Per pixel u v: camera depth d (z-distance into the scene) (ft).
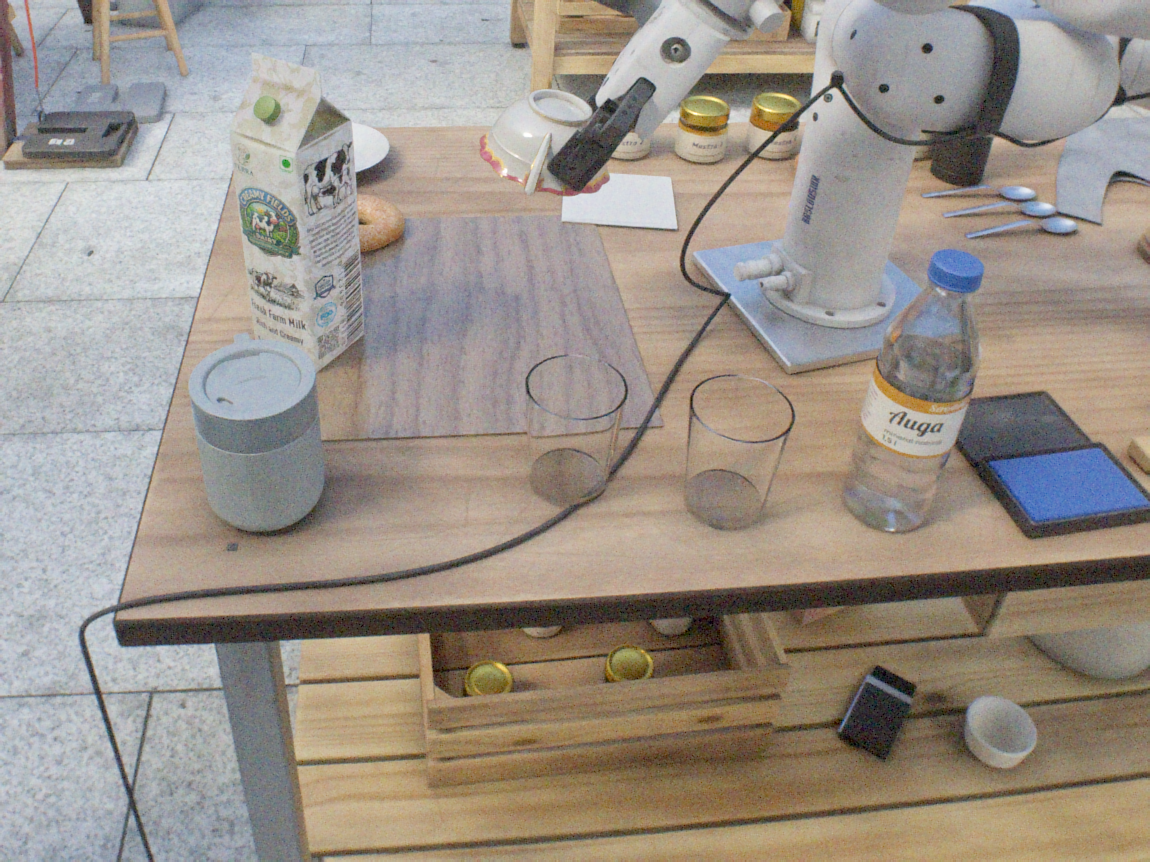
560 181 2.536
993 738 3.923
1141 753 3.886
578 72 10.638
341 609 2.160
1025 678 4.191
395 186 3.775
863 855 3.554
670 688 3.600
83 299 7.847
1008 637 4.371
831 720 4.028
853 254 2.940
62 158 9.580
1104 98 2.395
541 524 2.362
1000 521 2.411
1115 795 3.737
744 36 2.291
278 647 2.535
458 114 10.925
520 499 2.449
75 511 5.983
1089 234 3.600
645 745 3.769
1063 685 4.160
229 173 9.664
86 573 5.594
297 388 2.221
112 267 8.234
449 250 3.391
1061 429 2.684
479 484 2.489
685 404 2.762
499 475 2.517
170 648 5.200
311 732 3.937
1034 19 2.427
